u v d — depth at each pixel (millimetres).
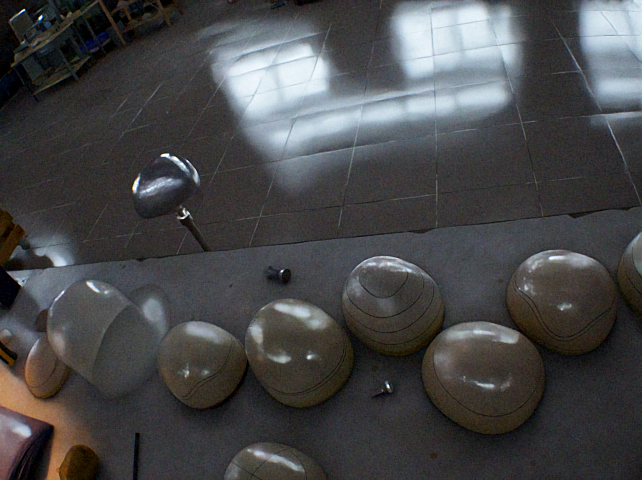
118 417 835
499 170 1908
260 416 741
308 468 606
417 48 2912
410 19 3282
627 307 622
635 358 562
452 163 2043
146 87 4346
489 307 728
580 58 2255
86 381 931
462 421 593
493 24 2827
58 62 6851
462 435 604
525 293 644
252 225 2244
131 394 865
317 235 2036
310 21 3954
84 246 2709
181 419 787
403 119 2405
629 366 559
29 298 1246
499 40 2654
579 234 749
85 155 3747
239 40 4271
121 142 3602
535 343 654
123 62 5513
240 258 1026
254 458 603
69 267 1270
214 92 3564
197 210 2504
